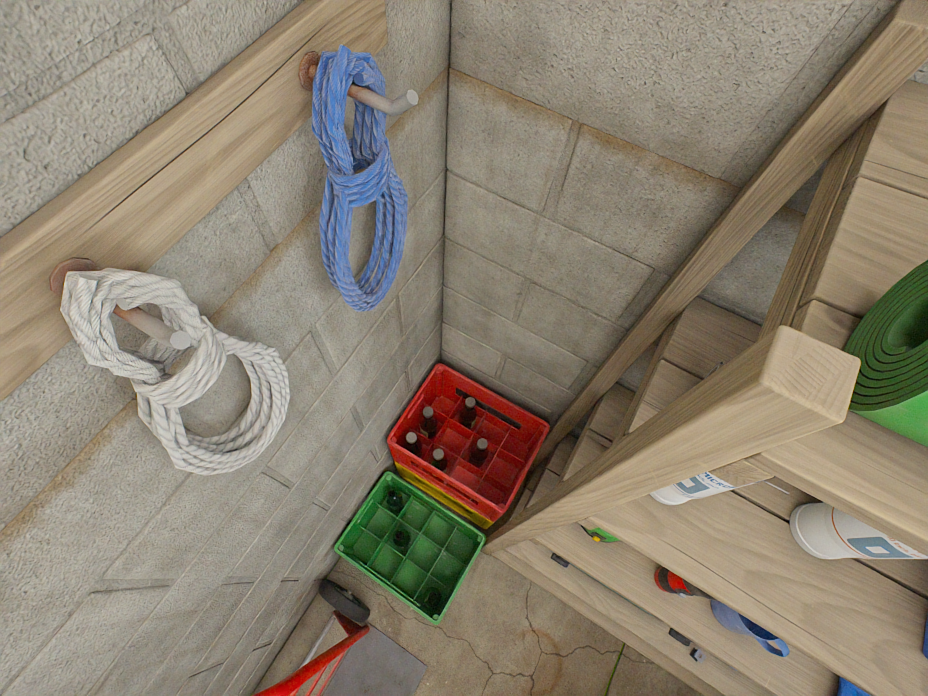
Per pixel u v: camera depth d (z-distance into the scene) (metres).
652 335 0.842
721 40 0.490
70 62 0.296
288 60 0.408
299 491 1.030
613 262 0.812
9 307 0.313
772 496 0.638
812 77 0.478
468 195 0.875
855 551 0.545
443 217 0.973
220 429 0.635
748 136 0.547
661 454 0.363
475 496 1.366
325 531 1.397
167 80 0.347
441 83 0.693
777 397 0.243
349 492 1.418
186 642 0.900
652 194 0.669
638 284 0.822
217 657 1.104
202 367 0.400
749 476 0.323
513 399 1.541
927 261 0.293
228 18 0.366
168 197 0.372
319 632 1.689
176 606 0.786
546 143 0.695
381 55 0.543
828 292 0.345
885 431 0.303
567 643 1.689
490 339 1.291
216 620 0.980
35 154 0.301
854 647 0.570
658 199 0.671
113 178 0.329
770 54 0.479
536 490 1.434
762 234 0.630
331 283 0.700
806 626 0.577
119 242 0.355
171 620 0.796
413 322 1.154
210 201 0.409
